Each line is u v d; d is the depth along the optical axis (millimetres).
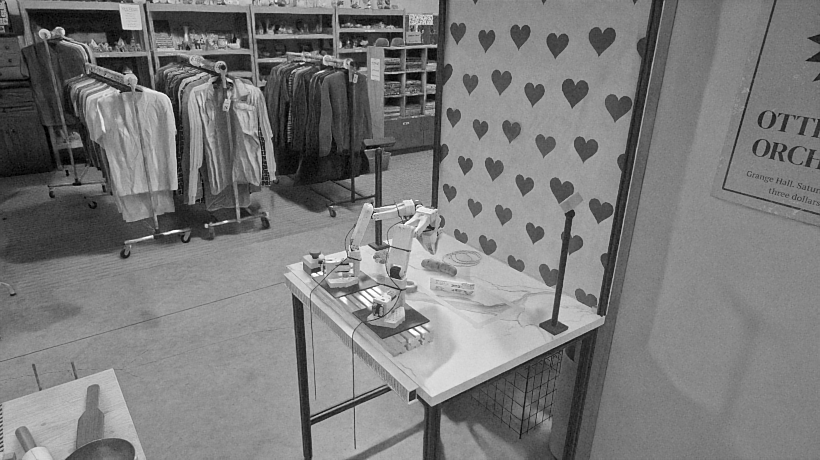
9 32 5678
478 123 1909
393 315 1484
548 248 1758
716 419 1469
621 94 1433
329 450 2289
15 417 1233
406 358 1402
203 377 2731
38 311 3297
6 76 5690
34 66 4915
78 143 6178
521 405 2576
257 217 4870
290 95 5031
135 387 2649
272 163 4380
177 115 4269
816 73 1127
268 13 7470
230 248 4222
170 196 4211
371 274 1852
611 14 1409
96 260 3978
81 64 5024
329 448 2300
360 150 5049
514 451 2302
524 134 1742
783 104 1186
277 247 4258
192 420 2443
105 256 4045
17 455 1128
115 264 3921
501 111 1805
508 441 2356
